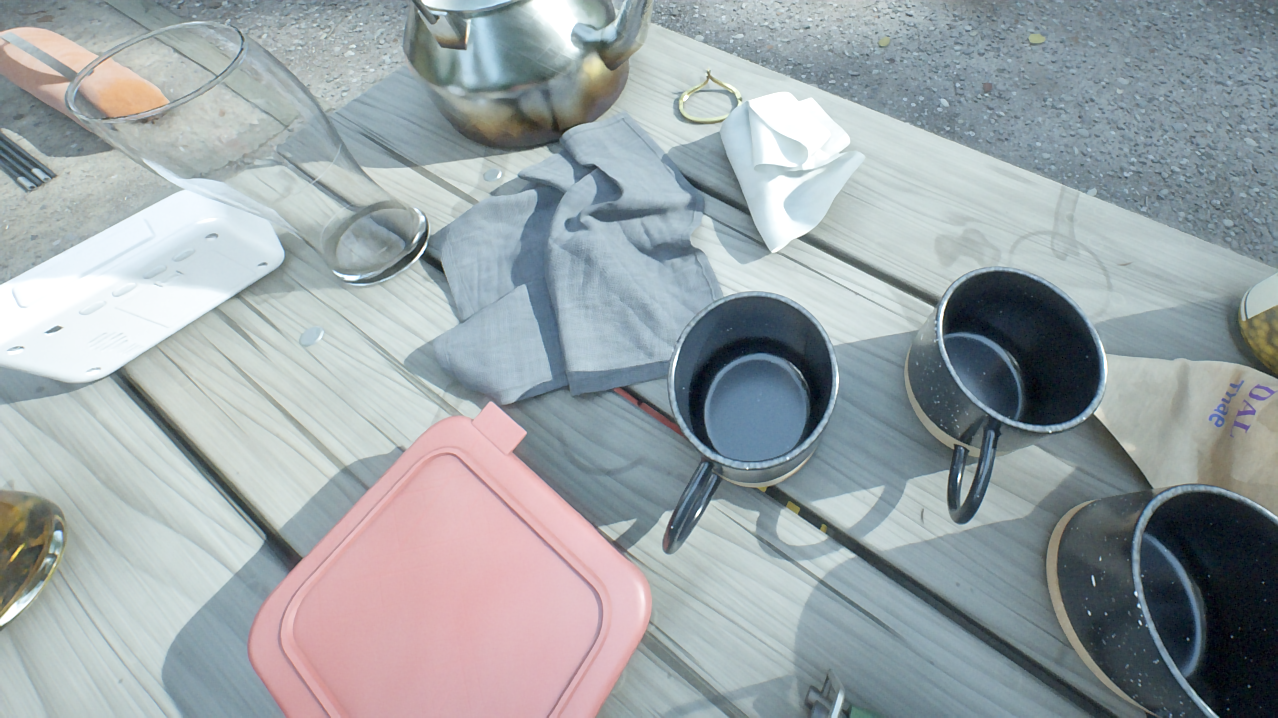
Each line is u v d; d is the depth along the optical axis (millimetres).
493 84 408
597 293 366
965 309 341
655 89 519
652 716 252
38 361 312
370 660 226
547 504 261
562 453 322
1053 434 249
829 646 268
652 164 455
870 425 332
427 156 465
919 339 312
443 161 462
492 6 388
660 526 299
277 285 389
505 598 239
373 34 1724
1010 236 417
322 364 354
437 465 271
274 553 293
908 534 297
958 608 280
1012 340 346
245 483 311
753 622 274
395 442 325
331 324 371
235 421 332
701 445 241
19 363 306
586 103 464
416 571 244
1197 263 403
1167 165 1399
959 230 420
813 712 219
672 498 307
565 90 438
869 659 265
